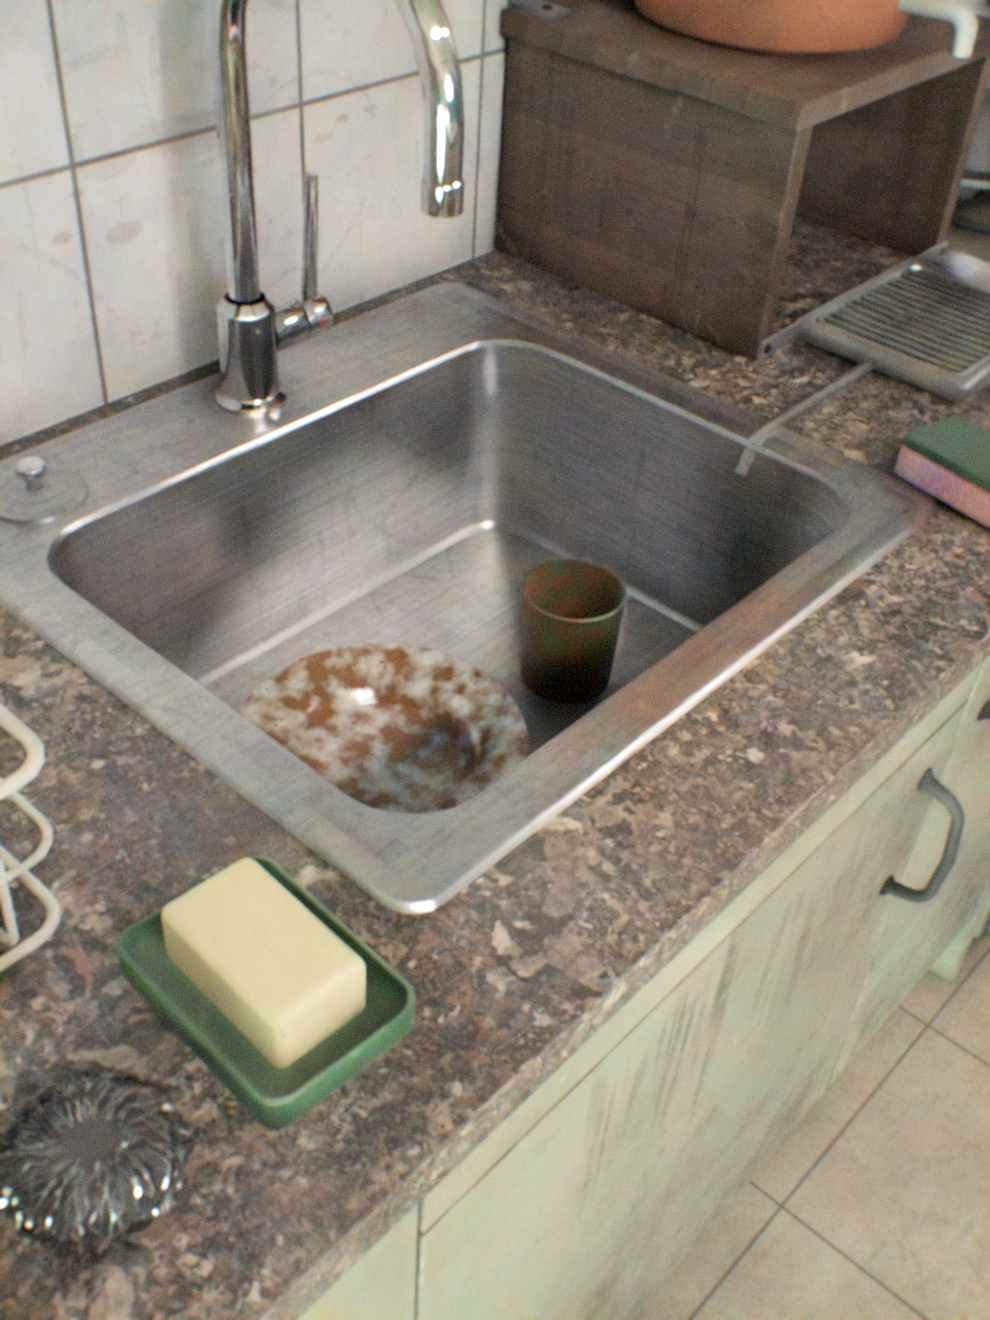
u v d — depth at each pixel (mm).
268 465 1004
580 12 1137
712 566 1095
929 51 1107
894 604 882
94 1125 536
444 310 1165
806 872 963
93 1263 526
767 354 1132
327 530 1081
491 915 667
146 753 740
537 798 725
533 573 1032
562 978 641
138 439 979
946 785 1176
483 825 710
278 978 575
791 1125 1386
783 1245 1471
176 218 990
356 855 687
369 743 995
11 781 546
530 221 1224
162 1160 528
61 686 777
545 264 1235
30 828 694
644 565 1143
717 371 1113
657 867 697
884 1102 1613
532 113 1168
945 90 1223
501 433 1175
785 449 1019
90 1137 532
